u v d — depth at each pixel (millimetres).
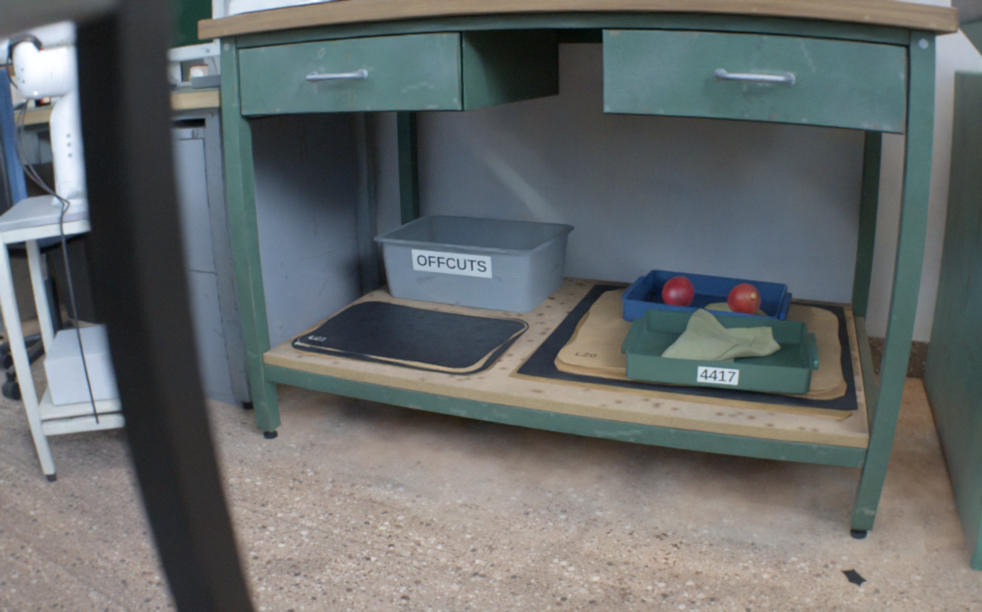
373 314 1730
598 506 1351
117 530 1221
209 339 1721
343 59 1278
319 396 1808
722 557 1181
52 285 1844
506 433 1631
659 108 1118
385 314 1730
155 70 115
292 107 1340
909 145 994
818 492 1346
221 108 1529
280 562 1178
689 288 1665
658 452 1534
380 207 2245
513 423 1362
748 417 1236
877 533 1196
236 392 1723
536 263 1739
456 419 1697
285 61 1319
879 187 1737
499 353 1513
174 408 127
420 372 1447
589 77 1924
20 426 1576
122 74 108
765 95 1056
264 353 1539
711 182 1891
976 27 1064
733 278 1762
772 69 1041
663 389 1337
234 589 145
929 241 1723
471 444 1586
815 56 1013
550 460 1518
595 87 1926
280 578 1136
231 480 1423
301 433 1625
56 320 1867
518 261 1712
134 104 112
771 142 1808
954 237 1537
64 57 1249
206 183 1597
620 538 1252
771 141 1807
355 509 1344
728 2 1005
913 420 1589
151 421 127
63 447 1499
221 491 141
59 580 1055
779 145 1802
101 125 112
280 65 1325
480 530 1286
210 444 137
